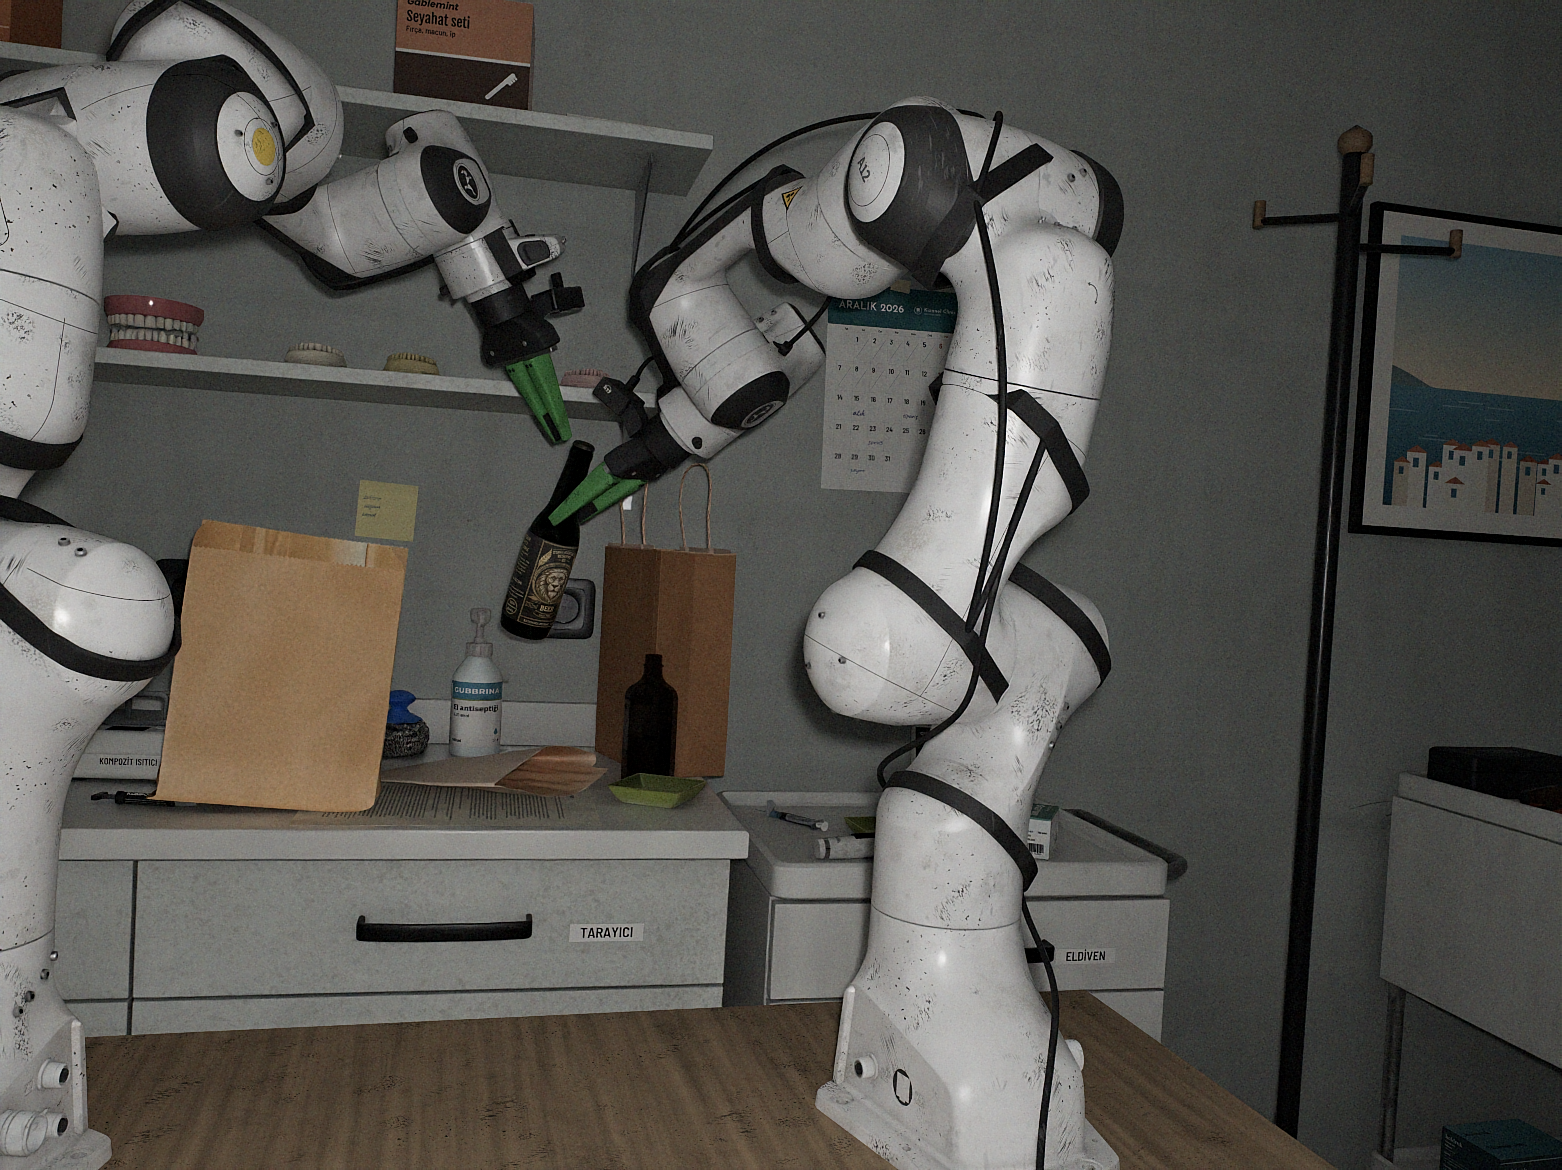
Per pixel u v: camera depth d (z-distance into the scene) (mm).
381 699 1244
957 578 822
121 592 687
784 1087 911
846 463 1791
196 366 1387
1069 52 1845
